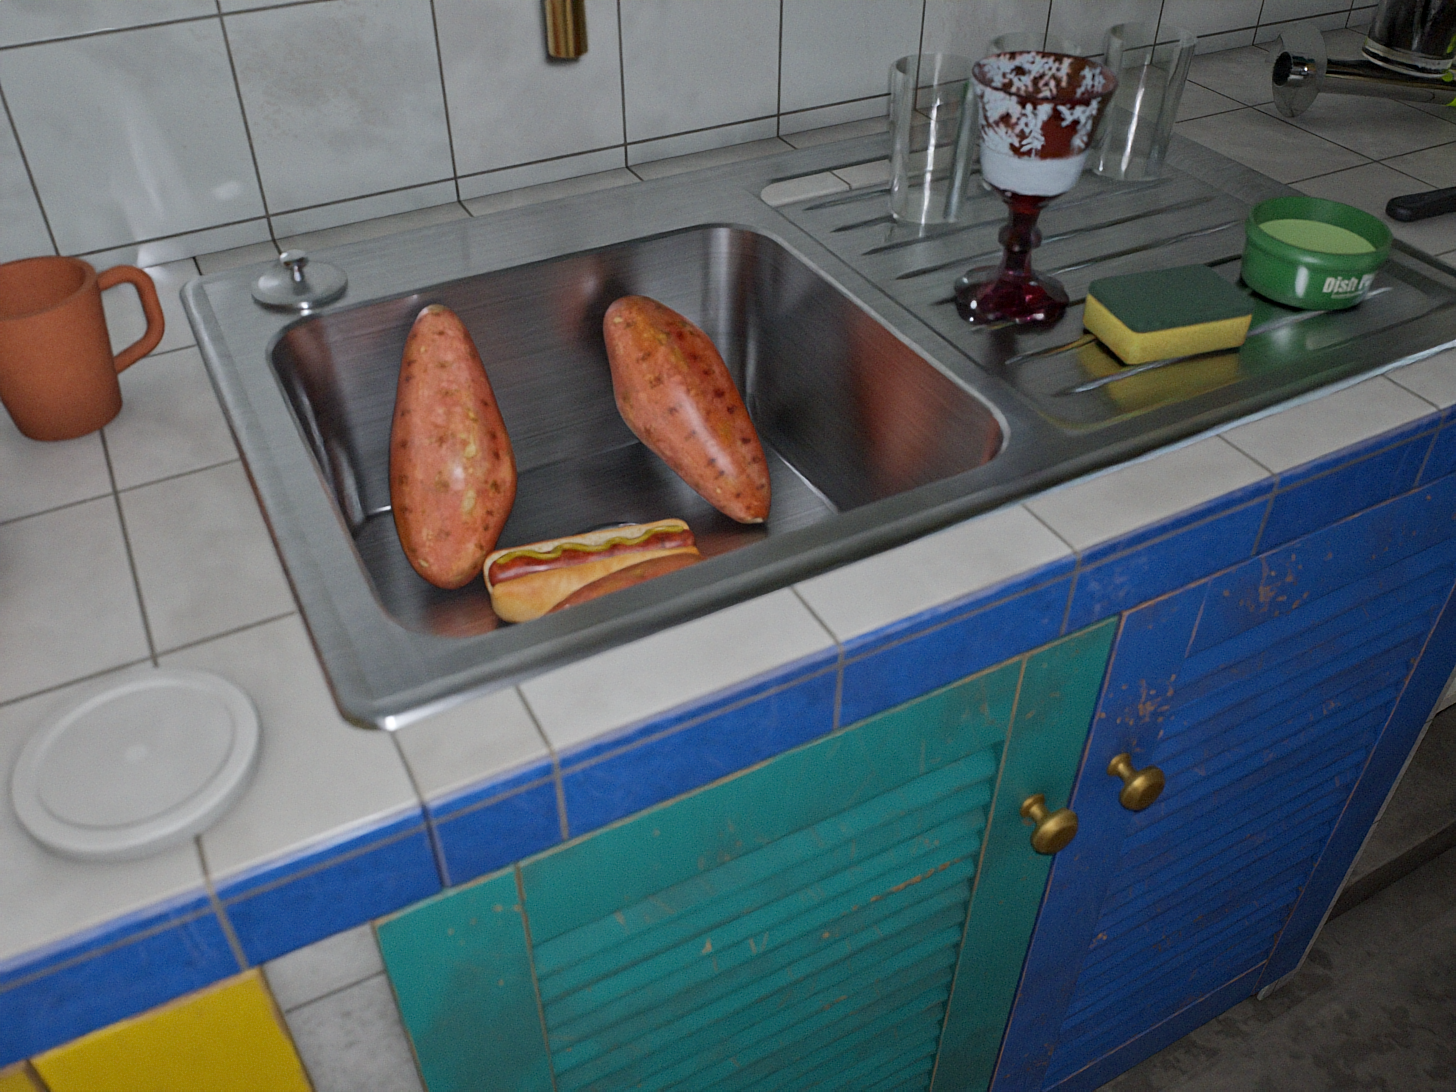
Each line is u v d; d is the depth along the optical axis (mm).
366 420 917
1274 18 1332
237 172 912
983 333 851
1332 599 870
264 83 886
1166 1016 1218
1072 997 1061
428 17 914
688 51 1030
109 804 516
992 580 644
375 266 913
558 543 863
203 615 621
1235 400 775
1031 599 662
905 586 640
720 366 934
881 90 1143
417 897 559
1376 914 1498
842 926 787
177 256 925
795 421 996
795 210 1005
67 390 720
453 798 534
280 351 840
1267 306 884
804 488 989
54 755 537
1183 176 1065
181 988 519
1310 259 851
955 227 975
